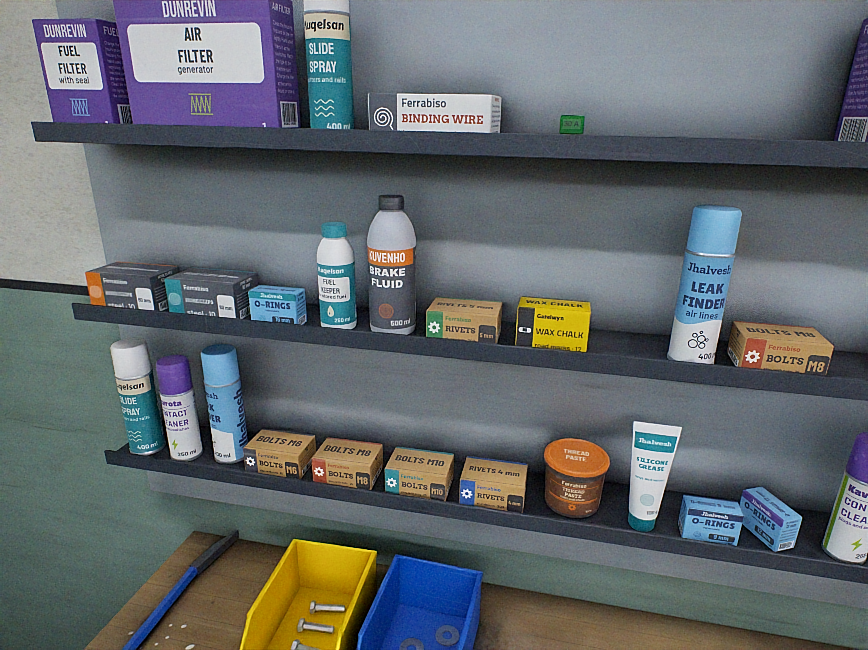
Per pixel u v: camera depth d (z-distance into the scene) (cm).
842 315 76.9
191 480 112.7
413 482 87.2
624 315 83.2
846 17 65.9
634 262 80.4
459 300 81.4
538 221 81.3
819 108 69.5
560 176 78.6
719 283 68.2
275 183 87.8
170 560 111.9
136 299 86.7
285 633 96.0
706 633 98.1
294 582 102.5
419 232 85.6
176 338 101.8
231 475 92.1
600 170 77.2
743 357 70.2
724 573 94.2
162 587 105.6
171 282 84.3
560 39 72.9
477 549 106.0
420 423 96.9
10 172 100.0
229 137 72.7
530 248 82.8
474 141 66.5
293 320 82.1
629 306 82.6
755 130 71.7
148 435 97.1
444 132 66.9
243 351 99.6
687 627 99.2
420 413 96.2
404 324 79.7
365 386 96.7
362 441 94.6
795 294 77.3
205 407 105.7
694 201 76.0
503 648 94.7
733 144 60.9
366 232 87.3
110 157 92.3
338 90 70.5
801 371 69.3
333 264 77.8
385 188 84.4
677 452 88.7
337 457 90.1
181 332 101.1
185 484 113.4
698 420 86.2
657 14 69.8
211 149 88.1
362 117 81.6
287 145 71.5
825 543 78.8
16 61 92.5
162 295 88.1
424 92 78.6
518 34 73.7
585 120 75.5
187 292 84.3
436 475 86.1
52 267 105.0
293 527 114.0
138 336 103.4
